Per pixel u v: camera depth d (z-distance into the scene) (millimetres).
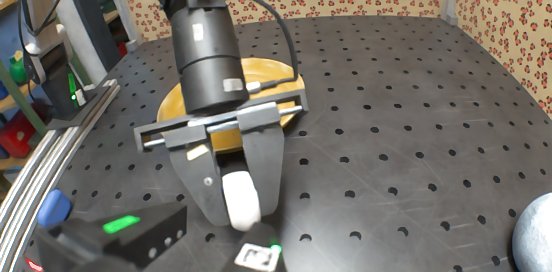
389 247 228
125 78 575
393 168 294
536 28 303
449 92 384
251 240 141
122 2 622
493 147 289
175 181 322
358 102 390
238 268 112
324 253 235
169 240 153
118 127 428
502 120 321
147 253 131
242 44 599
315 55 513
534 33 312
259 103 207
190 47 187
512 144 286
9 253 221
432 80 413
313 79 449
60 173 353
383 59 478
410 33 562
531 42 327
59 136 423
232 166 329
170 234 156
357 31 594
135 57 667
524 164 258
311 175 304
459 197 250
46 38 313
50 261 92
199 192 196
